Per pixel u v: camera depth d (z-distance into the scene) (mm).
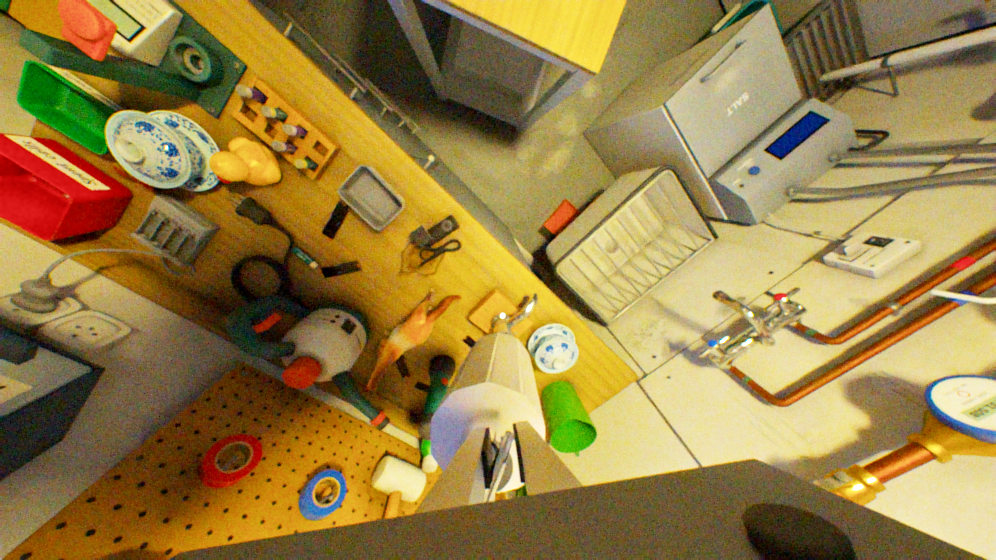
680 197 849
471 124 1213
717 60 676
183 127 418
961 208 508
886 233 566
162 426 397
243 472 371
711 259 845
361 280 560
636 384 771
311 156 442
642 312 908
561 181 1349
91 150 398
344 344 506
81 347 375
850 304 535
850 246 551
